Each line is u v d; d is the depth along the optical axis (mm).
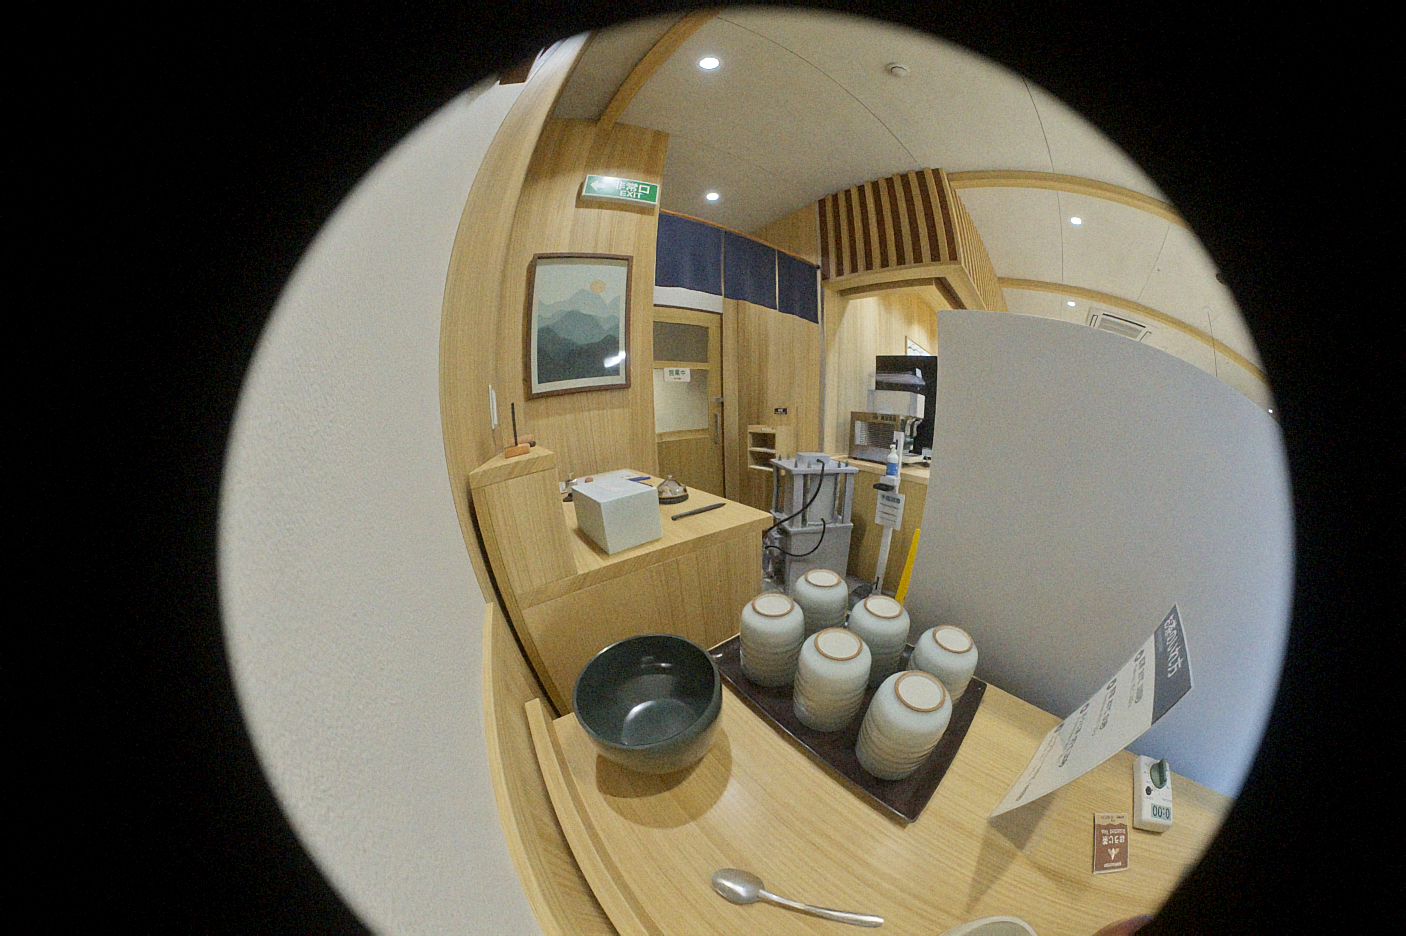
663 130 537
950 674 244
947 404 329
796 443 2367
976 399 297
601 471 1259
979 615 368
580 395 1077
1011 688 338
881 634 301
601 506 421
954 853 139
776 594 351
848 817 194
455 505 219
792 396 2253
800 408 2234
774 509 2134
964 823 162
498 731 140
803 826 190
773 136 664
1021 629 319
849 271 1471
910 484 1789
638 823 185
